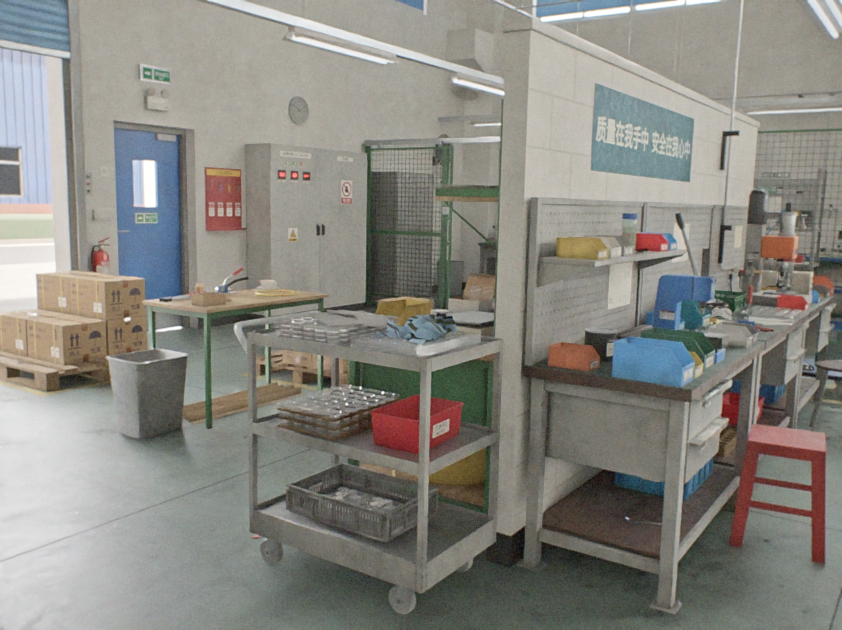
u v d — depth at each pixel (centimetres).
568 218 307.5
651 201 399.0
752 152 578.1
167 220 815.9
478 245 1211.7
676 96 415.9
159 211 806.6
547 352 303.6
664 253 339.6
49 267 1516.2
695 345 284.1
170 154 810.9
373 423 270.7
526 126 278.4
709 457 295.9
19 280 1275.6
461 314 329.1
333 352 264.5
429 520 293.3
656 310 313.1
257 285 880.9
